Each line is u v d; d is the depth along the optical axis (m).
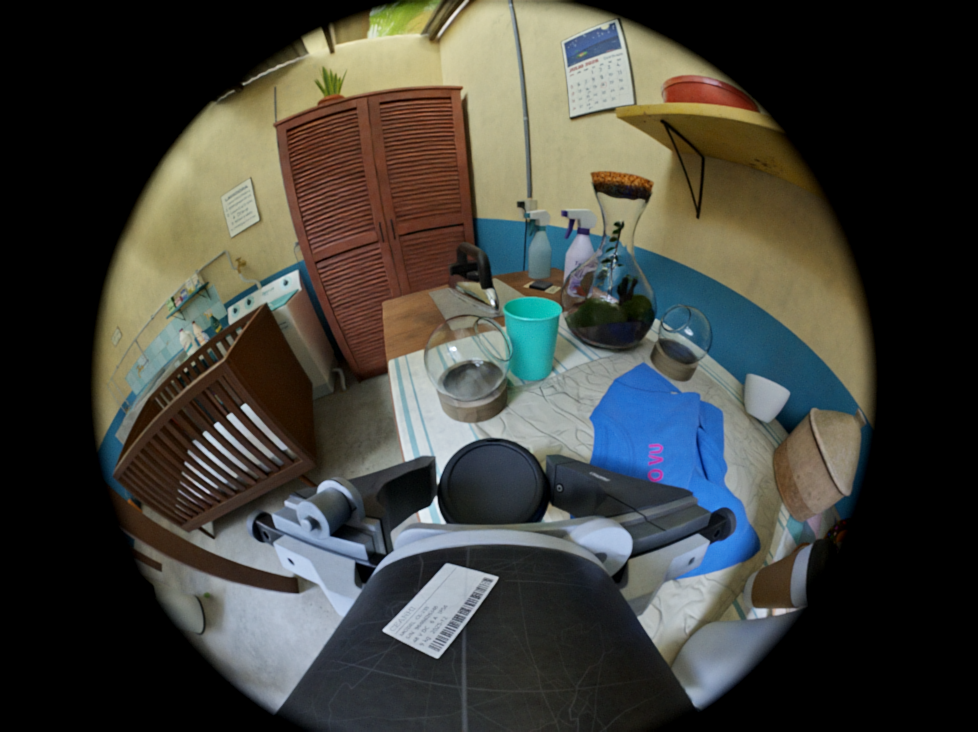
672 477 0.178
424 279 1.370
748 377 0.215
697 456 0.201
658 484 0.071
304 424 1.023
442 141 0.817
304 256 0.937
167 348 0.782
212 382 0.451
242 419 0.599
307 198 0.738
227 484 0.654
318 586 0.626
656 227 0.368
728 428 0.219
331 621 0.508
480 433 0.266
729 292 0.269
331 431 1.327
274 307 1.014
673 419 0.239
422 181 0.952
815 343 0.105
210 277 0.851
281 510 0.053
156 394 0.483
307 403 1.185
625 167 0.341
